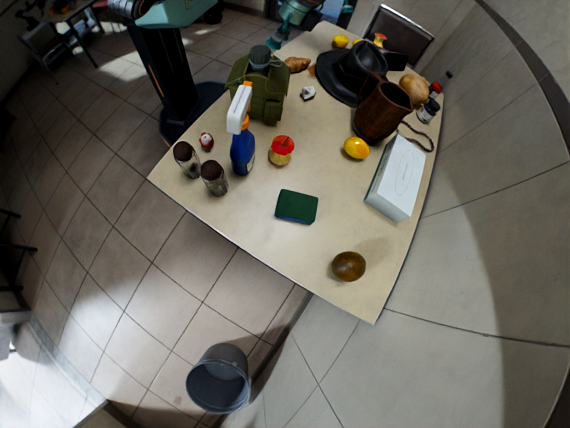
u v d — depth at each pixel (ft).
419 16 3.390
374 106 1.538
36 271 2.989
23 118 3.822
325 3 7.047
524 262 0.602
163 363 3.148
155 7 1.177
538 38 0.556
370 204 1.762
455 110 2.039
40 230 3.263
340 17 4.831
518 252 0.665
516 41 0.894
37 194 3.441
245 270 3.855
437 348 0.860
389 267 1.665
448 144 1.939
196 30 5.459
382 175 1.620
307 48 2.244
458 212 1.346
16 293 2.493
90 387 2.561
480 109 1.479
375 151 1.937
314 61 2.181
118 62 4.795
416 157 1.713
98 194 3.772
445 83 2.684
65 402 2.157
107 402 2.507
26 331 2.433
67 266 3.246
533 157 0.714
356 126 1.861
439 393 0.634
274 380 2.480
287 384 2.105
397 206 1.552
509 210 0.834
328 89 2.012
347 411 1.069
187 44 5.209
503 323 0.562
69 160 3.826
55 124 3.987
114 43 5.056
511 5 0.856
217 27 5.584
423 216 1.837
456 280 1.041
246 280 3.812
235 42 5.402
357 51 1.781
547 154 0.594
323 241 1.651
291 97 1.972
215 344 3.384
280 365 2.700
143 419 2.627
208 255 3.832
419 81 1.916
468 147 1.527
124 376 2.882
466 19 2.444
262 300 3.755
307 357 2.213
